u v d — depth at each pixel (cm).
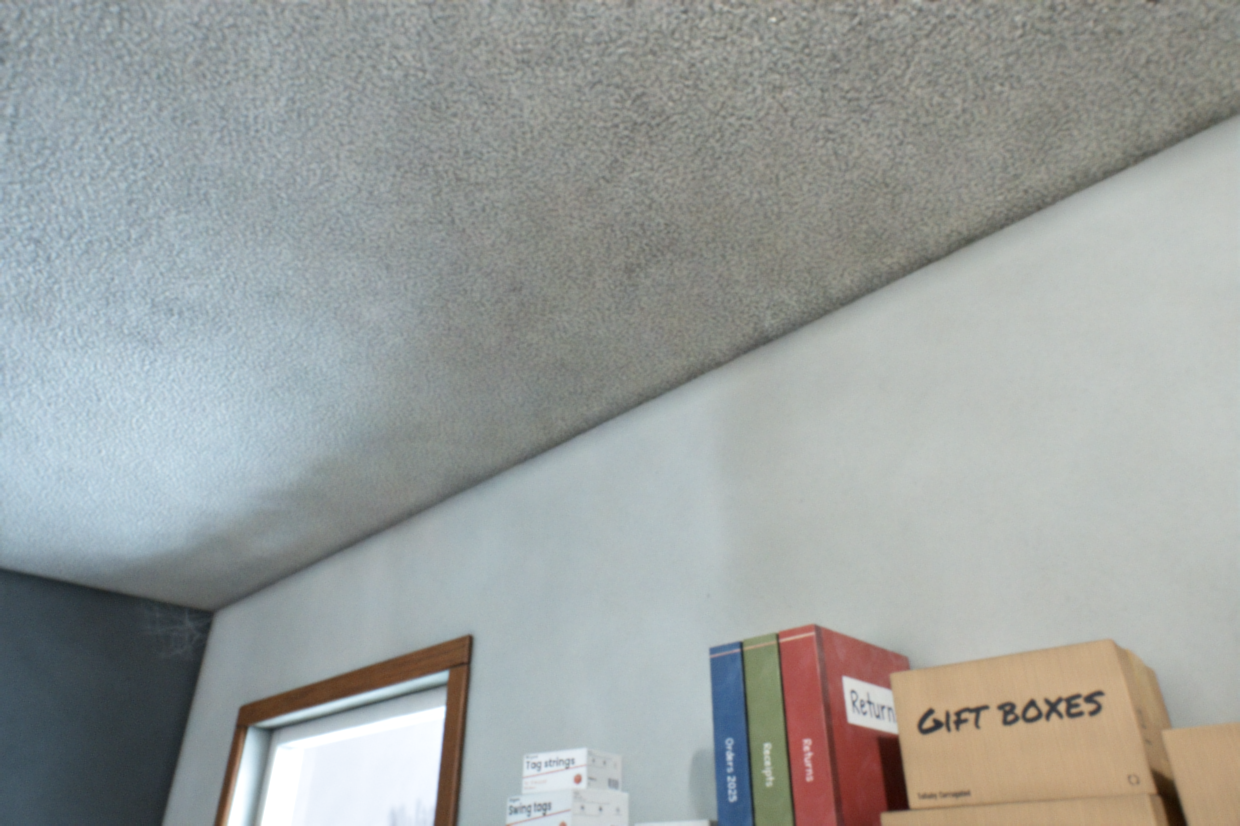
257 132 99.7
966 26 87.6
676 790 118.6
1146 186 102.1
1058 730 70.4
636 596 137.9
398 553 198.0
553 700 142.9
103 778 230.7
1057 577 93.2
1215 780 59.6
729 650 94.6
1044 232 109.6
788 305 128.8
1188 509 86.6
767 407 132.6
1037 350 104.4
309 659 210.3
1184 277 95.2
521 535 166.3
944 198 109.2
